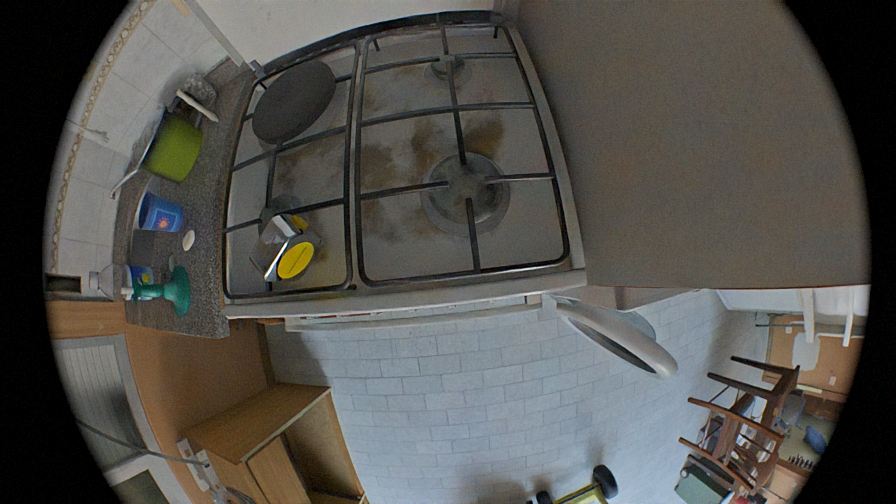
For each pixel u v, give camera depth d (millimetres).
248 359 950
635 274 226
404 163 335
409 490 1048
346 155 297
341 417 1095
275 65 370
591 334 810
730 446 529
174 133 222
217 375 705
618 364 1103
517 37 342
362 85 308
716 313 1107
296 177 336
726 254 106
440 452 1075
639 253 217
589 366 1107
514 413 1092
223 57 262
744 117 63
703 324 1105
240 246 329
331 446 1033
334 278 322
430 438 1084
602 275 298
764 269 71
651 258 198
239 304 309
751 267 83
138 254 355
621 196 235
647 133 169
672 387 1075
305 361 1123
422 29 322
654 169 174
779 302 502
